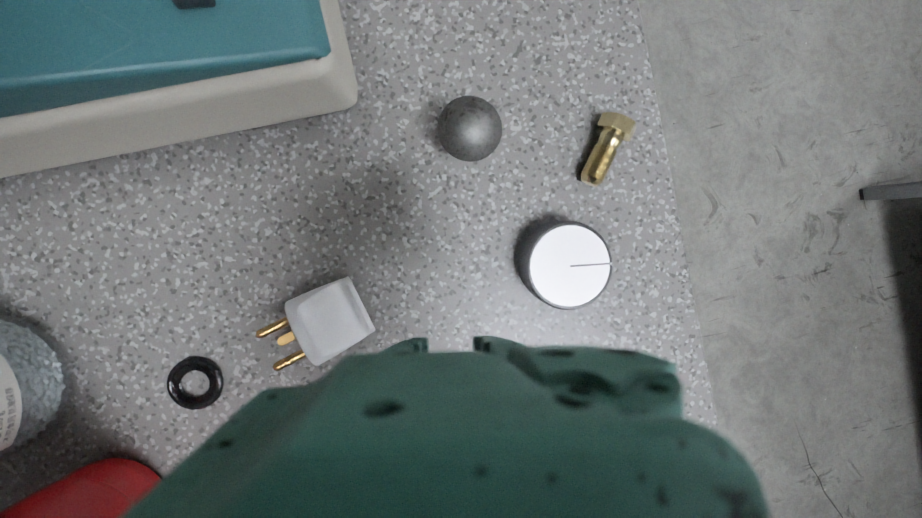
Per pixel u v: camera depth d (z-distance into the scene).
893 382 1.193
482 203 0.215
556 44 0.214
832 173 1.146
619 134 0.203
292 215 0.207
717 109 1.108
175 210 0.202
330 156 0.207
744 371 1.152
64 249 0.199
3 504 0.202
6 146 0.146
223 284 0.206
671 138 1.101
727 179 1.120
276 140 0.205
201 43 0.124
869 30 1.135
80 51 0.116
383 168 0.210
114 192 0.200
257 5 0.128
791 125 1.128
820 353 1.169
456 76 0.211
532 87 0.214
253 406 0.056
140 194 0.201
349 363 0.052
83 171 0.198
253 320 0.208
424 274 0.214
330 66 0.146
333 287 0.192
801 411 1.172
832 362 1.173
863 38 1.134
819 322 1.164
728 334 1.142
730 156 1.118
